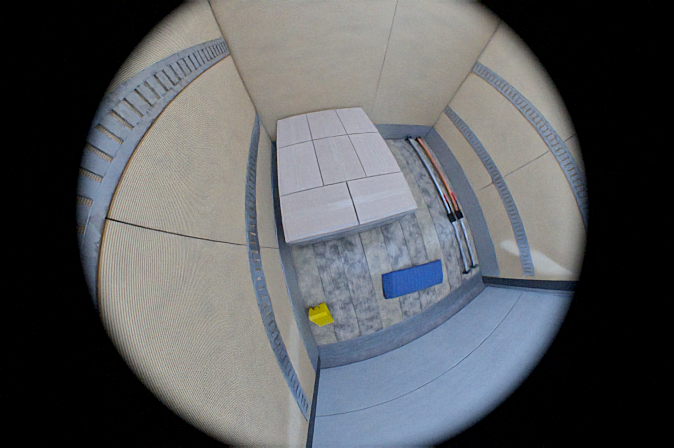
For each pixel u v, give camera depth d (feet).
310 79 2.641
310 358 2.336
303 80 2.623
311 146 3.156
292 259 4.114
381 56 2.141
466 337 1.985
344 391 1.799
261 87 2.445
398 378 1.807
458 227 4.401
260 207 2.794
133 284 0.258
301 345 2.319
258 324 1.400
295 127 3.424
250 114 2.652
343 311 3.585
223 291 1.084
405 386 1.488
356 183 2.820
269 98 2.845
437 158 5.533
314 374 2.077
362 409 1.184
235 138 1.965
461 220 4.292
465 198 4.413
